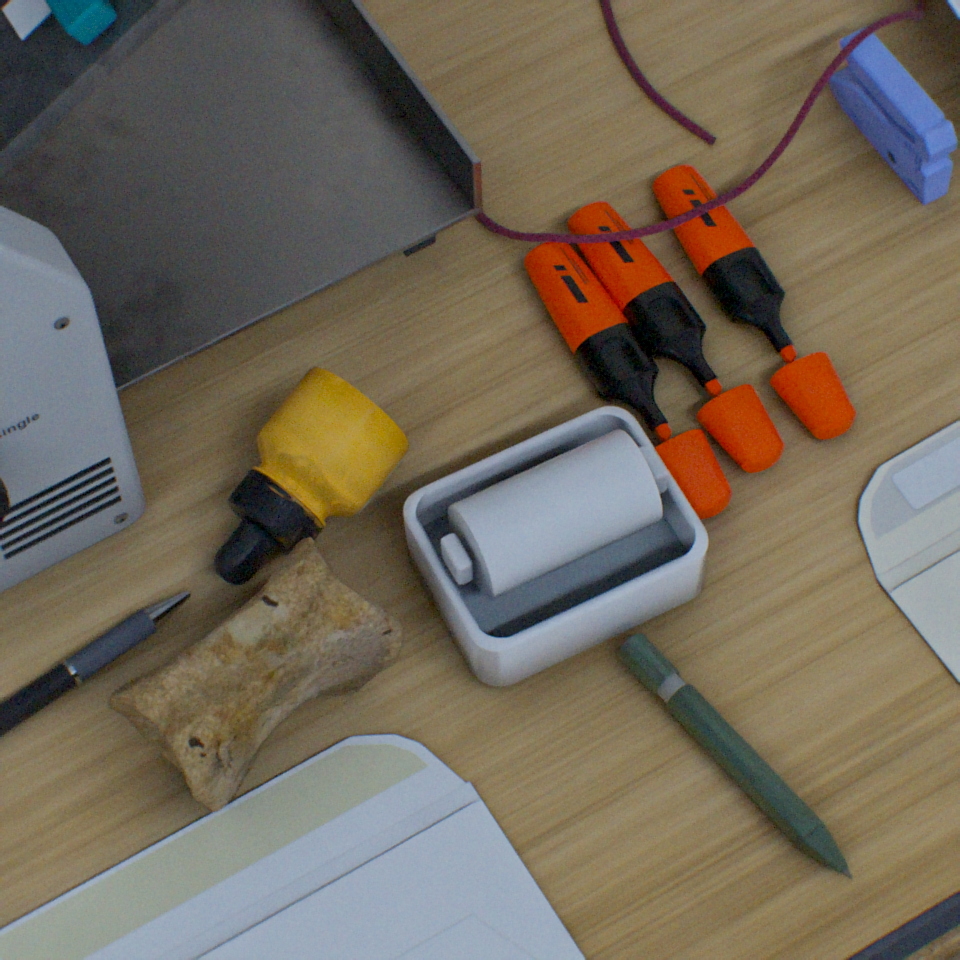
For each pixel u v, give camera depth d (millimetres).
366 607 974
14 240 903
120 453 1016
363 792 1002
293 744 1015
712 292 1107
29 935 975
